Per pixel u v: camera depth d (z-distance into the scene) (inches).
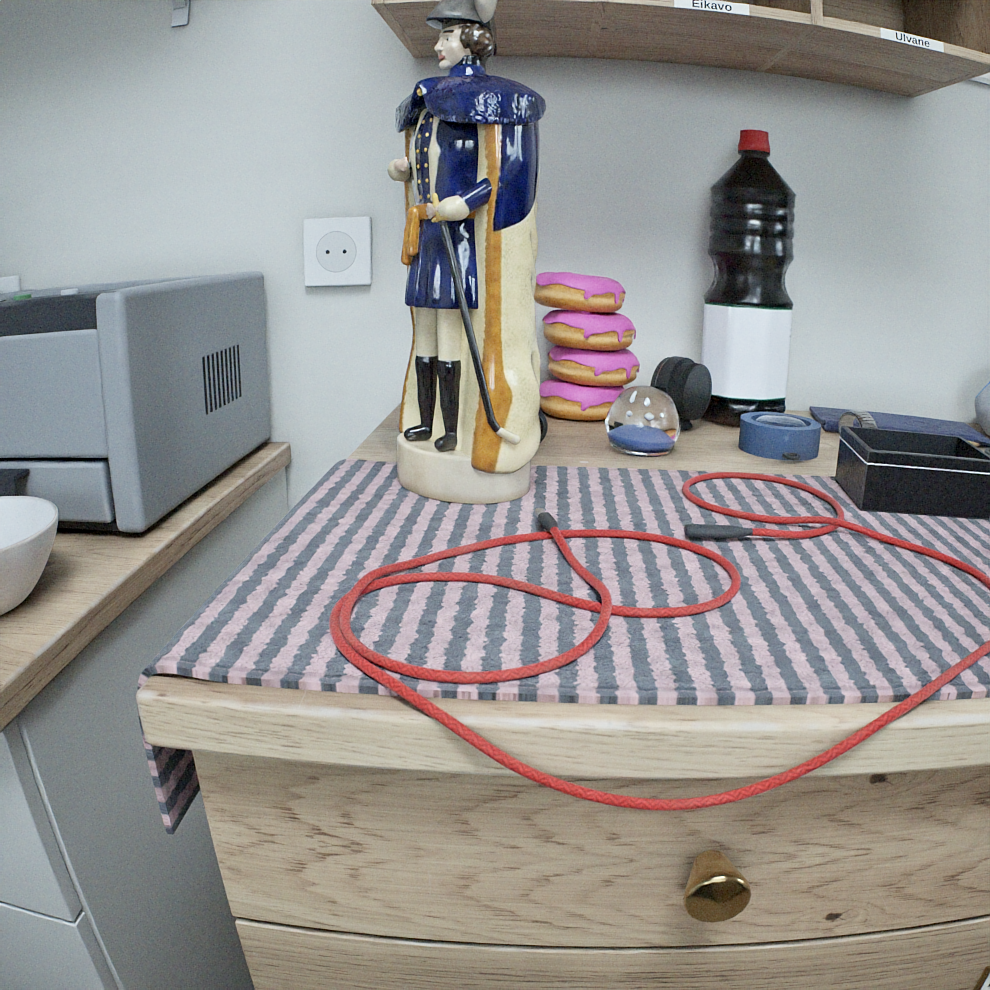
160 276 37.60
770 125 34.03
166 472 27.85
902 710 12.46
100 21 33.04
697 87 33.67
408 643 14.83
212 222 36.66
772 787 12.56
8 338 24.15
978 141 33.25
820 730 12.59
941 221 34.84
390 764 13.13
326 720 12.91
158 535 26.95
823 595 17.00
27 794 18.29
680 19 25.96
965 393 37.57
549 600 16.70
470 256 21.02
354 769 14.39
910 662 14.08
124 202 36.37
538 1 24.81
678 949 15.75
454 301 21.20
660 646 14.84
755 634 15.27
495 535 20.32
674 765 12.89
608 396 33.63
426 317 22.52
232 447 34.21
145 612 25.64
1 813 18.44
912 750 12.67
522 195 20.30
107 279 37.70
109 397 24.68
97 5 32.71
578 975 16.04
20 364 24.41
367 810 14.70
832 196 34.93
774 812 14.34
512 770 12.61
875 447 25.14
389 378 38.89
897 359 37.28
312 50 33.76
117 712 23.50
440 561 18.66
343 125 34.98
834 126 33.78
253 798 14.78
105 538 26.53
